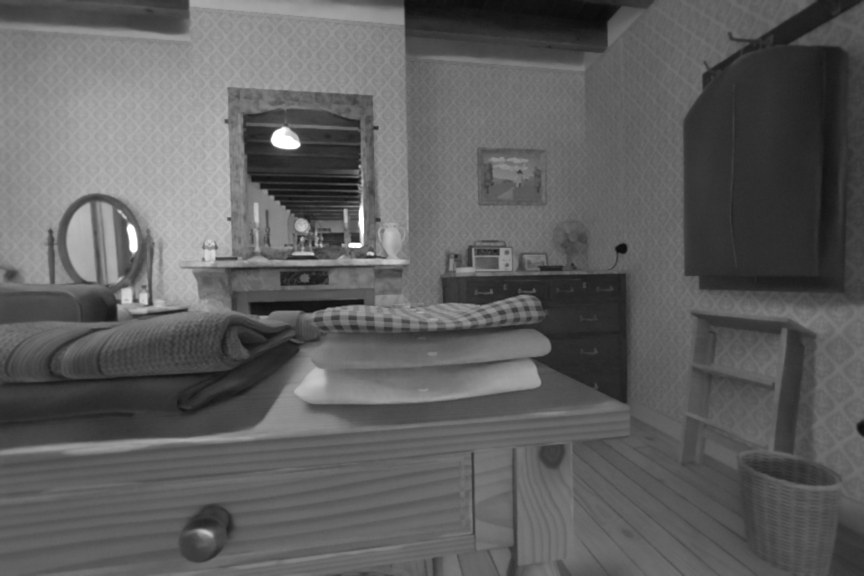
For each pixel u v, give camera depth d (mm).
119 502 289
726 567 1096
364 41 2203
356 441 277
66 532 283
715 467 1676
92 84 2257
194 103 2059
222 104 2082
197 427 284
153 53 2309
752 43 1531
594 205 2696
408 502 325
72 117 2242
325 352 322
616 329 2282
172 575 295
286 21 2131
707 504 1404
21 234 2208
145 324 315
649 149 2146
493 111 2666
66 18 2229
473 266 2260
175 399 297
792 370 1341
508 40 2402
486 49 2652
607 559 1140
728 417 1698
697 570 1088
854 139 1227
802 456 1401
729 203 1467
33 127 2210
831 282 1236
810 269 1231
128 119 2292
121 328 317
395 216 2246
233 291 2019
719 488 1508
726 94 1485
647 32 2137
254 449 266
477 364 407
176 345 297
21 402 286
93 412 290
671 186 1994
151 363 295
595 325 2259
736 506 1387
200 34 2059
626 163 2344
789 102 1258
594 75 2656
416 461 325
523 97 2701
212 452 261
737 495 1456
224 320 322
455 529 332
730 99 1467
